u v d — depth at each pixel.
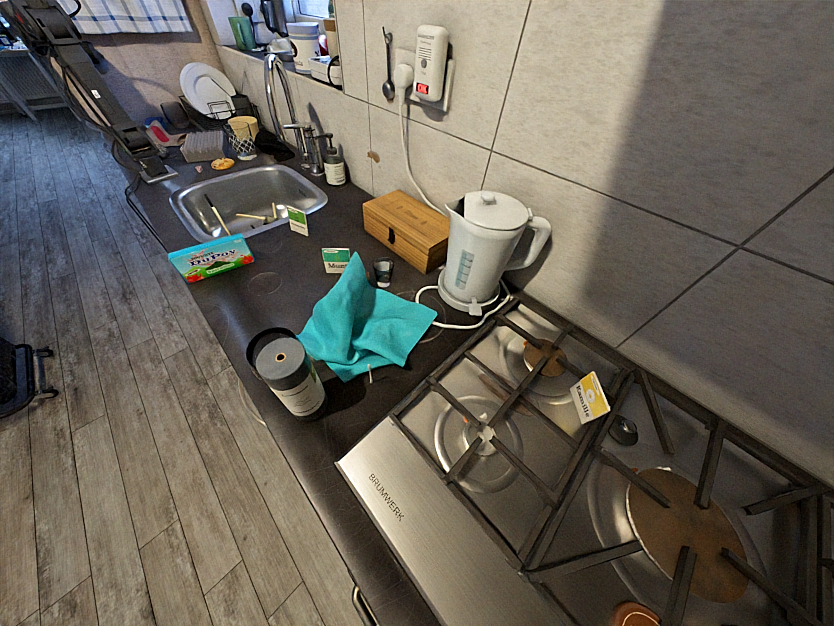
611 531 0.361
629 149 0.391
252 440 1.235
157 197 0.862
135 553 0.979
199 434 1.241
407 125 0.666
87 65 0.751
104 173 2.782
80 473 1.127
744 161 0.322
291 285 0.638
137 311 1.674
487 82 0.485
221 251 0.623
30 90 3.699
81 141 3.267
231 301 0.599
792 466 0.430
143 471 1.141
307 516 1.068
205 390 1.374
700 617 0.314
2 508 1.044
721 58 0.299
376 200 0.745
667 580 0.333
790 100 0.281
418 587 0.322
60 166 2.839
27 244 2.029
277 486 1.127
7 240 2.049
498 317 0.542
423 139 0.652
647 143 0.374
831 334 0.340
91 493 1.085
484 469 0.402
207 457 1.184
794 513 0.383
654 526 0.346
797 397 0.392
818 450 0.405
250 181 1.019
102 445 1.196
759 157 0.313
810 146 0.286
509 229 0.452
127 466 1.150
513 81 0.454
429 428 0.436
